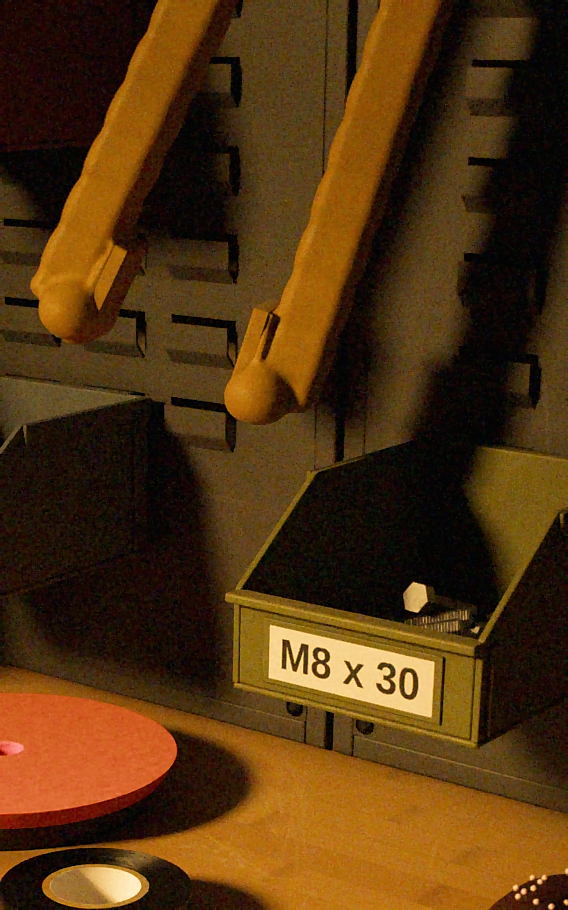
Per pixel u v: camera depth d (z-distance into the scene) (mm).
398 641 674
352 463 755
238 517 886
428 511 806
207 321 968
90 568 888
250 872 761
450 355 792
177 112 723
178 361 885
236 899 737
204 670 922
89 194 734
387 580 794
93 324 746
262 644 714
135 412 885
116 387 914
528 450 774
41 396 933
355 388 826
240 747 895
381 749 866
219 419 872
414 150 778
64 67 804
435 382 800
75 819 776
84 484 872
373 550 780
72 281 744
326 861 770
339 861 770
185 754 886
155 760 819
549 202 745
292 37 802
